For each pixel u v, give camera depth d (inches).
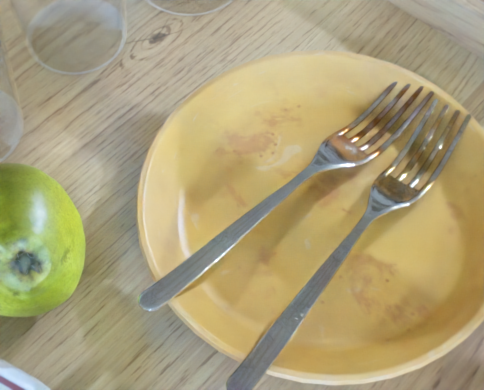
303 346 16.31
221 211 17.80
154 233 16.97
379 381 16.30
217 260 16.51
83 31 20.46
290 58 18.99
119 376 16.33
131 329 16.79
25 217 14.73
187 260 16.46
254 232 17.56
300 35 20.42
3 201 14.82
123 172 18.54
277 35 20.42
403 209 17.84
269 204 17.06
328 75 19.09
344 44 20.29
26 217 14.73
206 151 18.49
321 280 16.20
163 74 19.84
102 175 18.50
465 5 19.44
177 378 16.31
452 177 18.17
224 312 16.60
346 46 20.26
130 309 16.99
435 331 16.12
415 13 20.59
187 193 17.98
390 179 17.93
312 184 18.12
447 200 17.95
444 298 16.78
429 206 17.87
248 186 18.10
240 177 18.20
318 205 17.88
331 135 18.39
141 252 17.60
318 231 17.58
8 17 20.65
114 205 18.14
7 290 14.78
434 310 16.65
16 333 16.75
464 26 19.77
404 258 17.29
